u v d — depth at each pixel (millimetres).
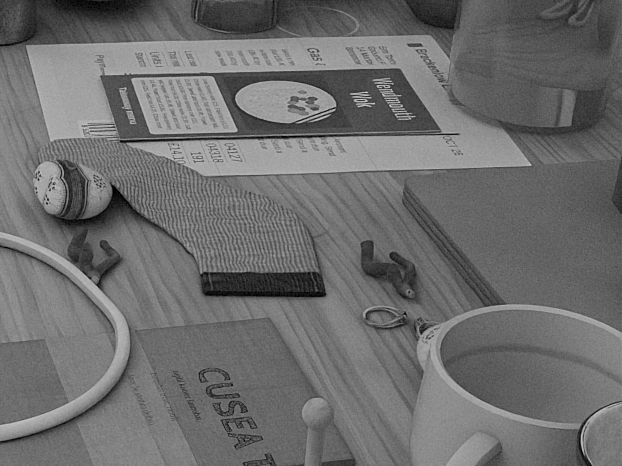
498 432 706
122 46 1256
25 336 919
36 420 833
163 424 844
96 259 991
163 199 1043
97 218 1033
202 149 1112
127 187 1040
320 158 1104
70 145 1107
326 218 1036
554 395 792
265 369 887
